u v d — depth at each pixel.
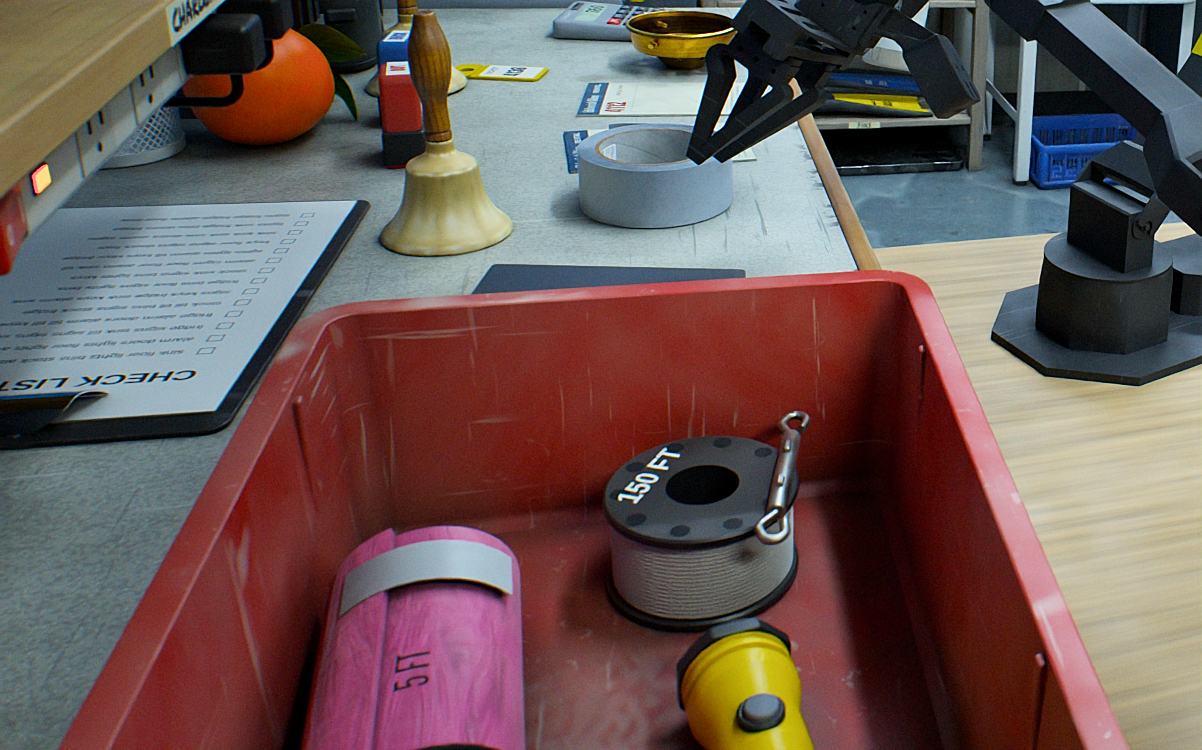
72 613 0.535
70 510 0.597
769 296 0.616
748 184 1.044
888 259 1.375
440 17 1.441
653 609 0.548
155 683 0.363
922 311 0.603
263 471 0.460
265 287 0.805
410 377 0.574
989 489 0.472
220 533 0.417
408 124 1.011
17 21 0.463
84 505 0.601
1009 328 1.228
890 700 0.521
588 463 0.611
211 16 0.581
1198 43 1.252
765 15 0.743
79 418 0.658
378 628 0.457
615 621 0.551
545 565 0.581
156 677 0.363
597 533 0.605
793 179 1.063
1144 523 0.967
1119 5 4.208
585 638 0.540
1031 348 1.194
